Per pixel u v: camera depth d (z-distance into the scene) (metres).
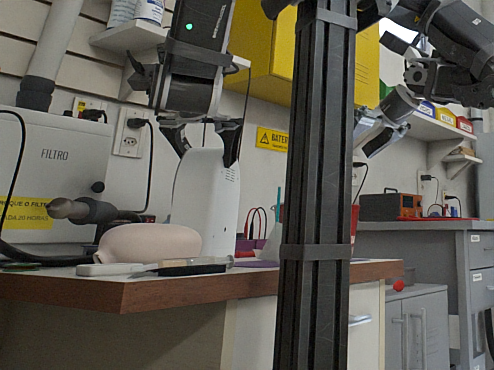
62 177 0.886
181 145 0.899
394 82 2.432
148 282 0.519
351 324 0.769
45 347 0.819
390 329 1.213
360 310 0.861
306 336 0.508
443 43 0.722
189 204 0.817
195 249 0.695
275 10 0.643
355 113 0.821
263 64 1.407
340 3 0.649
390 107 0.861
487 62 0.668
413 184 2.422
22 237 0.820
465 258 1.532
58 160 0.885
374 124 1.969
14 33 1.045
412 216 1.818
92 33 1.185
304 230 0.538
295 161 0.589
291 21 1.482
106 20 1.220
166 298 0.533
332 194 0.569
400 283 1.328
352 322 0.771
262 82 1.456
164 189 1.295
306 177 0.558
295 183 0.577
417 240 1.665
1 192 0.805
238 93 1.567
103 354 0.734
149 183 1.132
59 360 0.788
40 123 0.878
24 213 0.828
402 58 2.546
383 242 1.732
